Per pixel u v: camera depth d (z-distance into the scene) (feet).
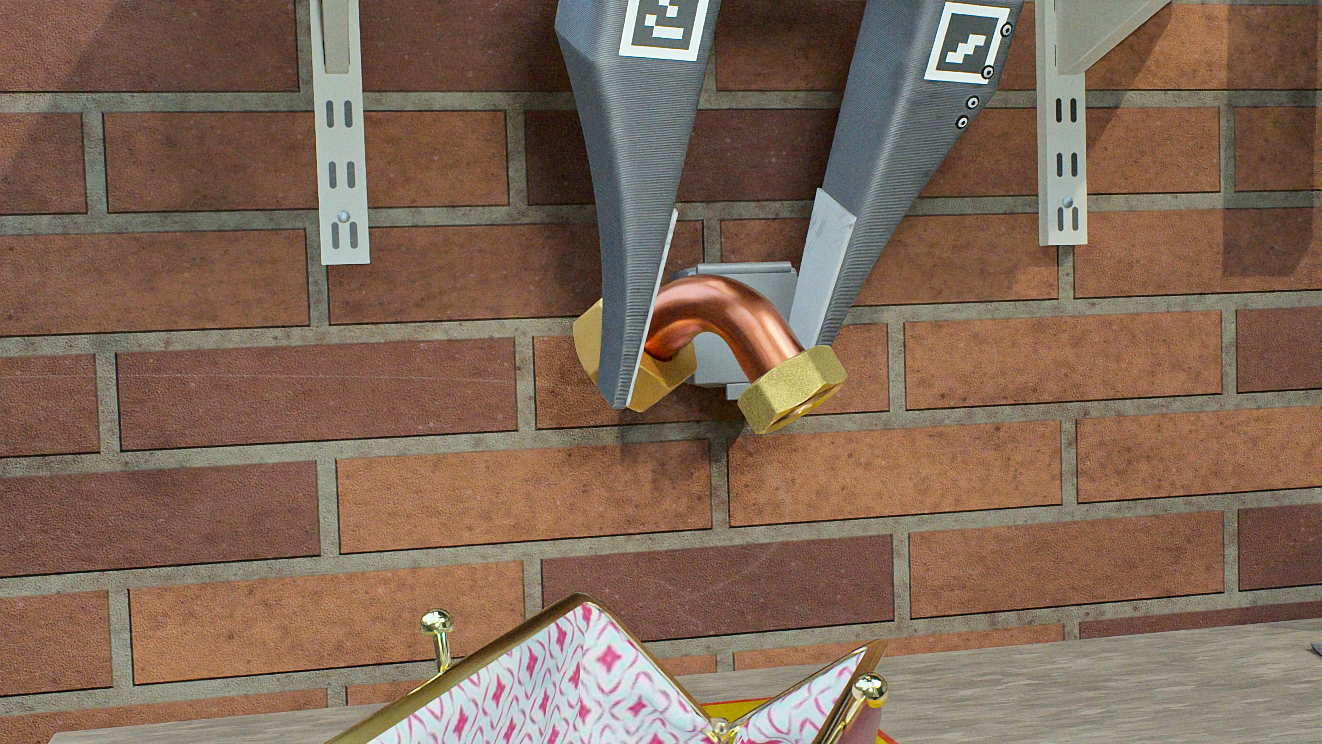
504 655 1.343
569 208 2.659
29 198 2.459
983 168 2.831
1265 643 2.830
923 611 2.849
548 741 1.471
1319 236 3.000
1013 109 2.839
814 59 2.746
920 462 2.833
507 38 2.619
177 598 2.543
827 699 1.483
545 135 2.643
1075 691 2.543
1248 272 2.968
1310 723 2.320
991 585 2.878
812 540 2.792
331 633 2.603
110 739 2.444
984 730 2.338
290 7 2.535
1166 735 2.283
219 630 2.561
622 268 1.105
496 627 2.668
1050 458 2.893
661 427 2.717
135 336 2.506
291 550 2.581
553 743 1.482
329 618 2.601
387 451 2.609
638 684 1.544
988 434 2.861
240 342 2.545
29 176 2.457
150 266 2.506
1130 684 2.575
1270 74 2.957
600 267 2.677
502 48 2.618
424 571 2.634
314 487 2.584
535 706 1.418
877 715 1.433
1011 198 2.847
